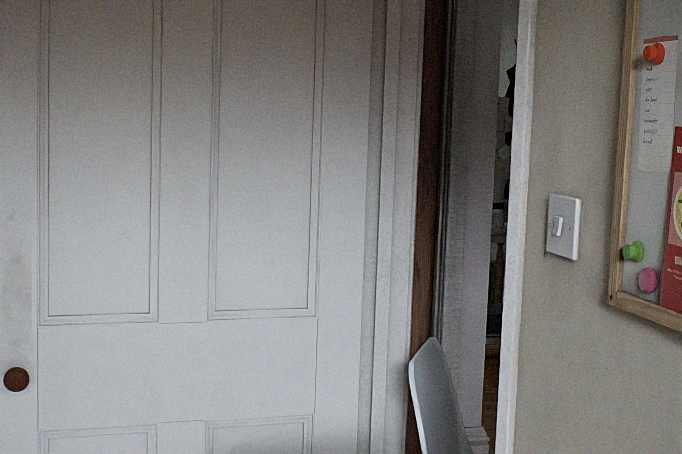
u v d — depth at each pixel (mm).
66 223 2302
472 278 3979
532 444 1671
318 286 2483
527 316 1688
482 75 3889
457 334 3968
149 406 2396
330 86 2431
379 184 2534
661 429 1328
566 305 1565
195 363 2416
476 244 3966
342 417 2542
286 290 2473
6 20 2202
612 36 1440
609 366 1448
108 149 2310
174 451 2427
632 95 1365
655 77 1320
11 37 2209
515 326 1712
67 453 2365
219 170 2390
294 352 2485
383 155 2519
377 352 2578
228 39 2359
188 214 2369
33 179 2258
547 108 1622
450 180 3892
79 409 2349
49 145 2271
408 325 2609
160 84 2318
